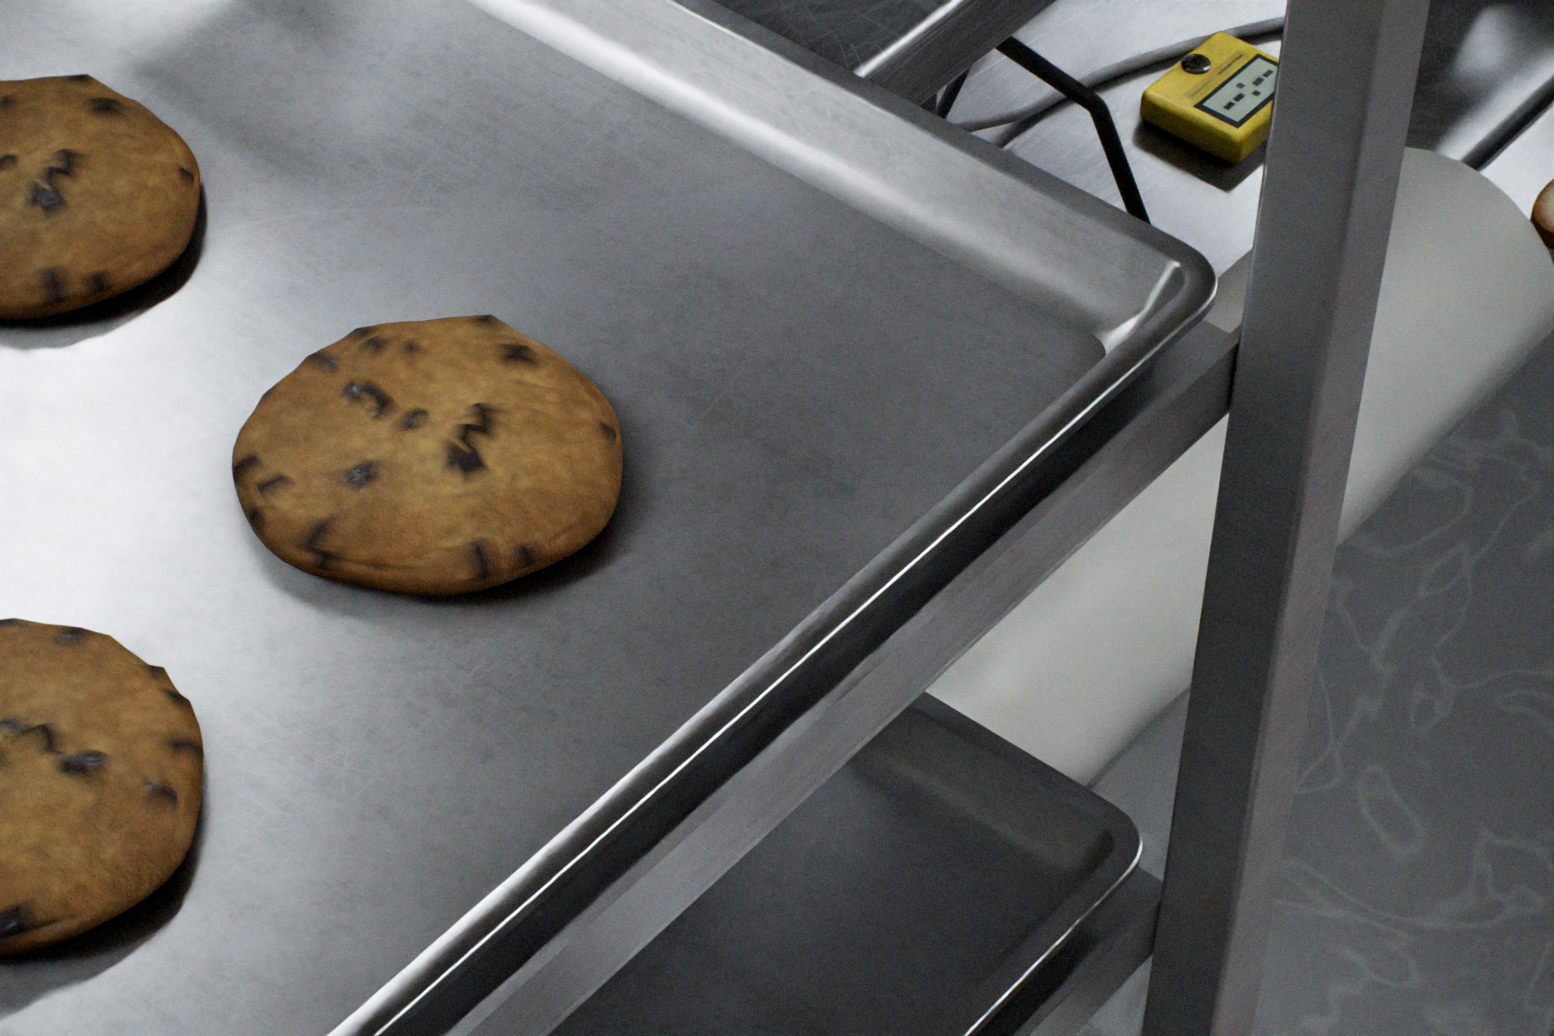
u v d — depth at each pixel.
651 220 0.946
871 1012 1.022
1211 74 1.960
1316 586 0.940
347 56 0.993
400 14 1.007
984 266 0.934
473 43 0.998
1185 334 0.889
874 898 1.051
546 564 0.851
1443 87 1.988
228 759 0.813
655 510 0.871
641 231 0.943
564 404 0.879
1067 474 0.886
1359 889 1.361
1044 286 0.927
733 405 0.897
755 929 1.042
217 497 0.872
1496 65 2.002
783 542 0.864
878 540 0.865
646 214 0.948
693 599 0.850
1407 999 1.325
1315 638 0.957
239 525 0.865
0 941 0.767
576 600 0.849
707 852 0.788
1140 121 1.963
